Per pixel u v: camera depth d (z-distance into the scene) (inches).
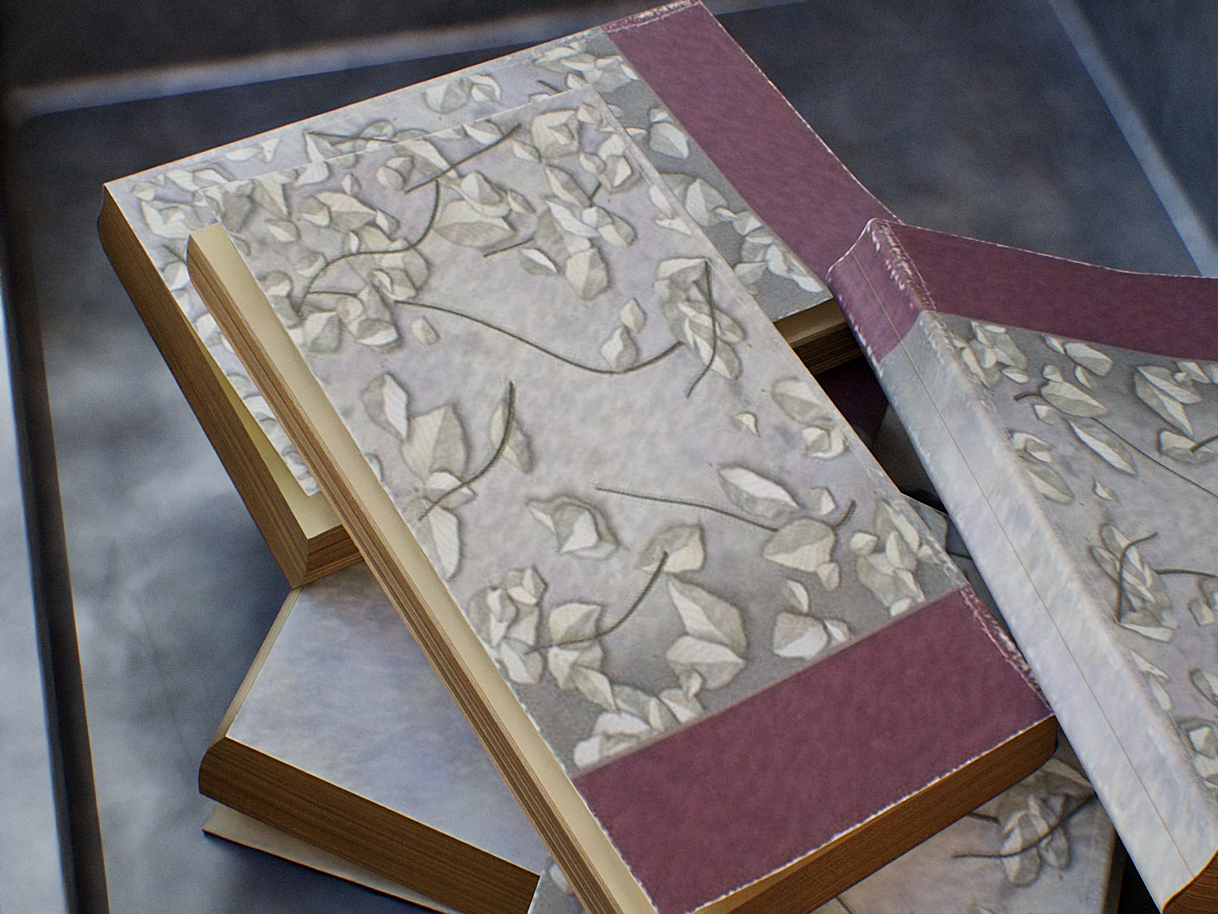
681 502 20.23
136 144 27.44
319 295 20.31
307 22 28.21
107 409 24.79
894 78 28.59
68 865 18.79
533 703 18.49
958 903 19.61
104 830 21.51
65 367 25.16
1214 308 24.32
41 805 17.93
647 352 21.15
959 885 19.71
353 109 24.53
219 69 28.19
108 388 24.98
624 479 20.22
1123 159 27.77
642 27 25.91
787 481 20.68
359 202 21.17
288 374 20.18
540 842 20.44
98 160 27.25
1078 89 28.56
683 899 17.80
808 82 28.50
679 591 19.66
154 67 28.01
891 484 20.98
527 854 20.35
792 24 29.19
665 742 18.68
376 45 28.54
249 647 22.87
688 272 21.87
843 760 19.09
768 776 18.81
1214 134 26.41
